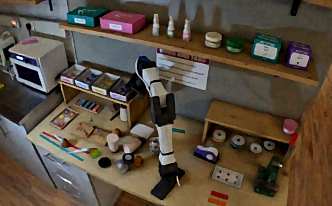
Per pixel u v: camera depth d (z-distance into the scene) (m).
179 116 1.523
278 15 0.960
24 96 1.492
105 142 1.323
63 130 1.417
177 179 1.089
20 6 1.651
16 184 1.873
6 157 2.108
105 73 1.496
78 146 1.319
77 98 1.669
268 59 0.943
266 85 1.163
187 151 1.296
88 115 1.530
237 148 1.292
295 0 0.884
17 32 1.838
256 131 1.138
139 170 1.197
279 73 0.895
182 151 1.297
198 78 1.319
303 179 1.891
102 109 1.578
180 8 1.152
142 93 1.269
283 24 0.970
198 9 1.115
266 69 0.913
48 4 1.510
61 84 1.517
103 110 1.570
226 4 1.043
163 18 1.222
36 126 1.436
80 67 1.577
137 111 1.460
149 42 1.093
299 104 1.128
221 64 1.218
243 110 1.267
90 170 1.190
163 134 1.010
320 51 0.947
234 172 1.159
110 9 1.332
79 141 1.350
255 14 1.007
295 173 1.954
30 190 1.840
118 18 1.172
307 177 1.903
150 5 1.213
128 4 1.265
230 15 1.062
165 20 1.224
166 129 1.006
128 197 1.848
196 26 1.168
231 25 1.086
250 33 1.064
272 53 0.921
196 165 1.218
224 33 1.123
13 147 1.710
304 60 0.873
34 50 1.436
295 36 0.971
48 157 1.339
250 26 1.047
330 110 2.630
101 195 1.533
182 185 1.122
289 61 0.902
